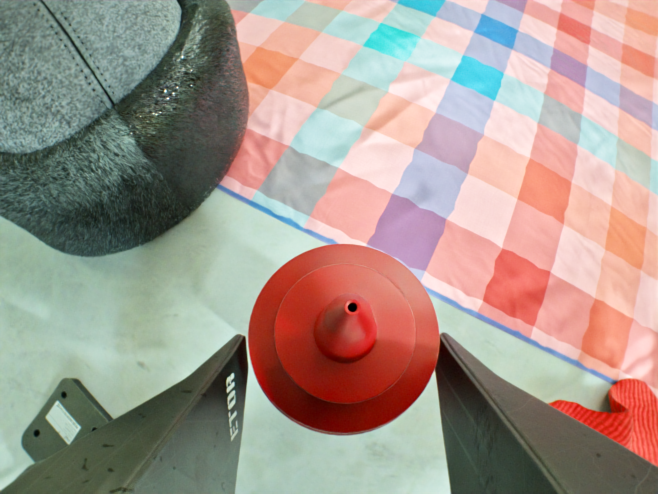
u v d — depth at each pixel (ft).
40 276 0.864
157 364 0.796
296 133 1.012
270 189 0.951
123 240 0.812
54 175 0.575
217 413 0.249
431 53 1.135
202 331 0.827
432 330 0.291
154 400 0.211
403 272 0.307
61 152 0.563
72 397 0.724
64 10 0.510
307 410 0.269
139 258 0.887
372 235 0.908
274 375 0.278
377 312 0.266
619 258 0.889
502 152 0.999
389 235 0.909
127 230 0.775
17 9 0.497
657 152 1.028
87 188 0.604
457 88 1.081
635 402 0.736
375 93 1.065
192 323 0.833
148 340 0.816
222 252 0.894
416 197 0.945
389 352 0.256
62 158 0.567
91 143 0.572
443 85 1.083
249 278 0.872
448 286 0.865
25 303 0.835
